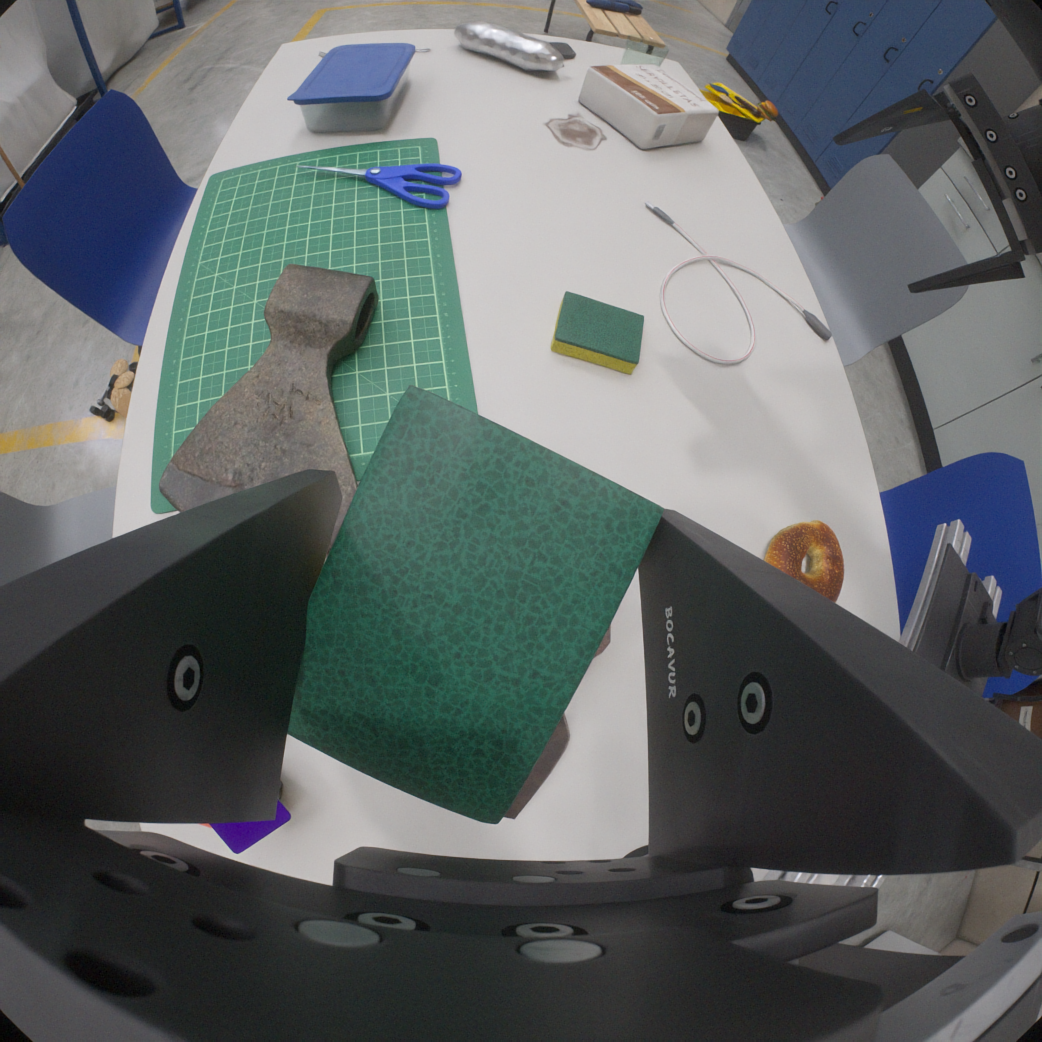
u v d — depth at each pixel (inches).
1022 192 3.96
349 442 14.68
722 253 19.71
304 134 17.86
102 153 17.44
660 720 3.26
